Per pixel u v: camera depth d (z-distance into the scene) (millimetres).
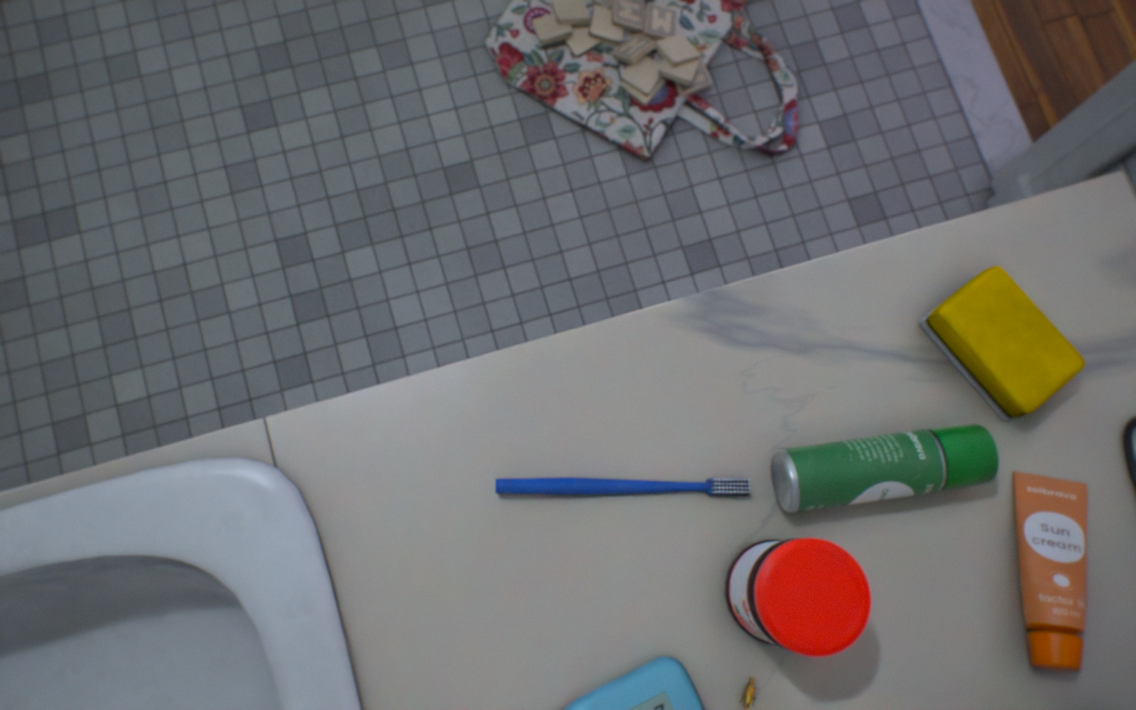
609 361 692
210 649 747
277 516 644
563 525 665
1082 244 726
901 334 705
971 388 698
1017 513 672
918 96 1703
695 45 1691
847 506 675
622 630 651
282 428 673
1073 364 666
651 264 1615
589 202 1636
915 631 658
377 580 652
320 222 1610
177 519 641
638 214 1634
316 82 1667
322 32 1689
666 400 687
